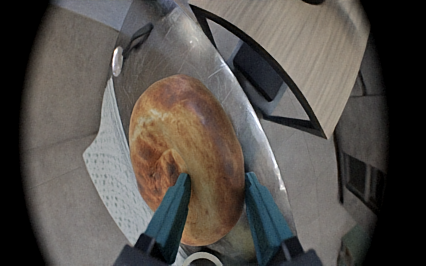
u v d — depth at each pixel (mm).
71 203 153
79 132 256
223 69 104
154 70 143
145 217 230
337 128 433
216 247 156
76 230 131
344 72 76
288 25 127
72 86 142
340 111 100
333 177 510
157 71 140
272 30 148
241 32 183
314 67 121
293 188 755
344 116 298
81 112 225
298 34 122
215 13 188
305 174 683
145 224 245
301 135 669
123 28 172
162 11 119
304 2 89
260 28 158
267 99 623
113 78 219
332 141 500
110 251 215
